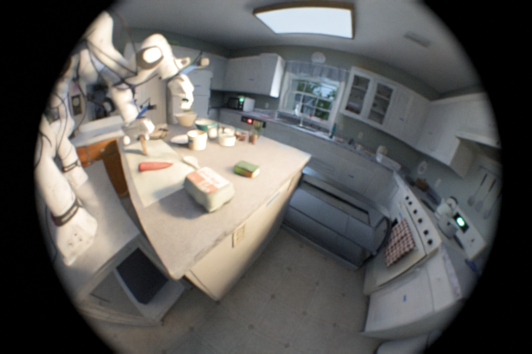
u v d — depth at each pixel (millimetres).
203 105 2151
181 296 622
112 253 190
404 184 1032
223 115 2715
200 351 316
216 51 2219
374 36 765
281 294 825
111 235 229
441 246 306
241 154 714
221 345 400
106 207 291
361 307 681
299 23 1015
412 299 304
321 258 1166
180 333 381
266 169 622
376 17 453
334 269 1059
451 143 531
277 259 1109
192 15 858
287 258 1132
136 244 282
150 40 184
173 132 863
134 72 207
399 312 320
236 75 2446
